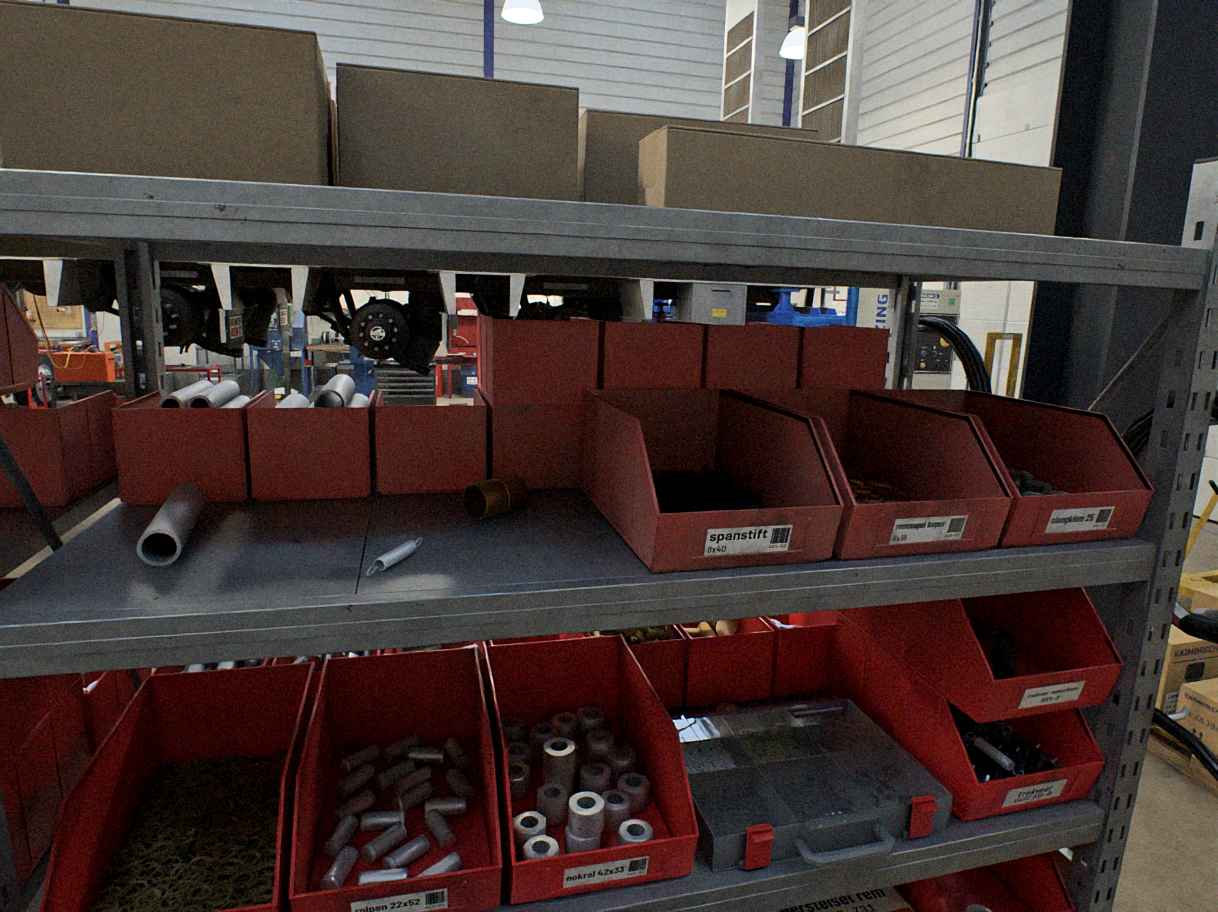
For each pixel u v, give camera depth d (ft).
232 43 2.150
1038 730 3.588
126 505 3.088
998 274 2.561
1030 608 3.628
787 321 17.605
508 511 3.155
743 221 2.285
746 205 2.636
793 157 2.649
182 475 3.107
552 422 3.504
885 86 37.641
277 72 2.199
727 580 2.520
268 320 20.253
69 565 2.411
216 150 2.192
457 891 2.549
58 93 2.050
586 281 19.168
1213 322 2.846
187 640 2.099
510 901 2.653
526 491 3.170
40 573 2.335
